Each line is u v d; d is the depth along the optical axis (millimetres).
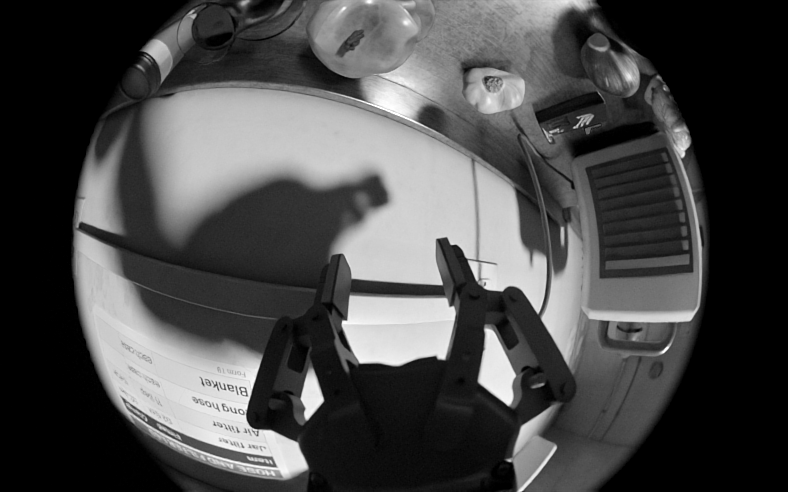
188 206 96
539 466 130
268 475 77
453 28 88
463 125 217
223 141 110
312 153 149
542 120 155
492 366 240
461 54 118
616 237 124
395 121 191
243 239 121
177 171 88
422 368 58
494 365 243
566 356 528
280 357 65
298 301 123
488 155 234
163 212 82
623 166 102
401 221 184
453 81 158
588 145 164
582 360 830
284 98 136
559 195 350
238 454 72
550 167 248
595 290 150
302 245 143
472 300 74
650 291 66
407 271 183
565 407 733
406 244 184
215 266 108
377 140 179
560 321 422
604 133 121
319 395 134
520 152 256
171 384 60
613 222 129
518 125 198
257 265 125
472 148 218
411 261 185
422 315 167
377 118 181
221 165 111
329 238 153
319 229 150
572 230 540
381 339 166
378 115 182
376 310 148
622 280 113
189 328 89
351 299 140
